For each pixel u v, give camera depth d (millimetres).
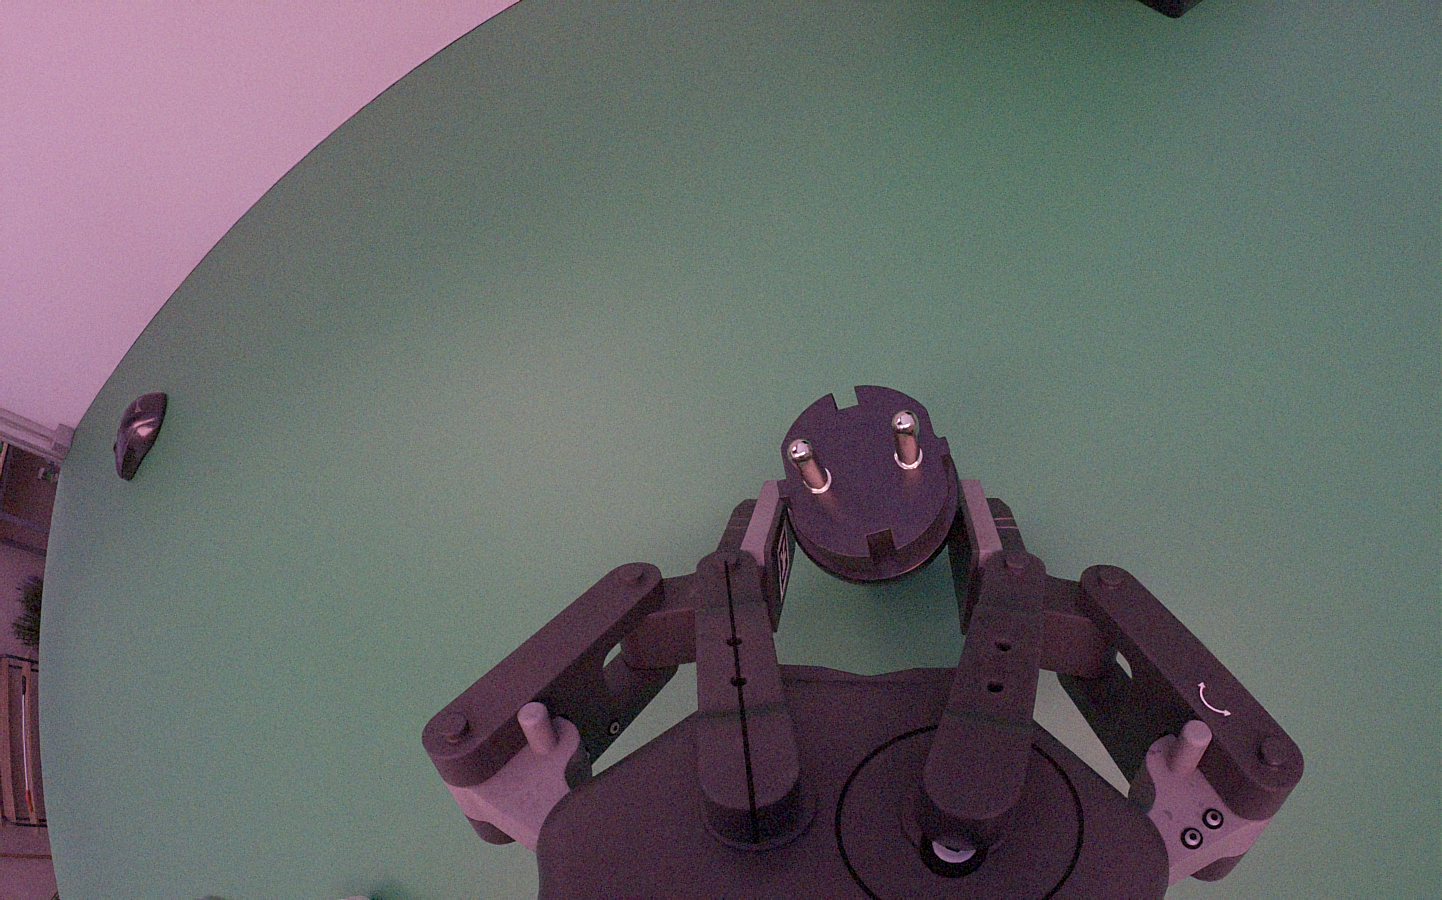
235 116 404
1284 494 143
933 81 239
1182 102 192
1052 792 62
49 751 445
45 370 529
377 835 221
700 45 302
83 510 520
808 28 279
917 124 234
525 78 357
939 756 63
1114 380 177
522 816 77
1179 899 119
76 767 386
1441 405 116
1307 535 136
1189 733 62
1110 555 163
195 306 488
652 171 277
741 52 288
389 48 417
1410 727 97
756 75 277
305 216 424
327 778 240
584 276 269
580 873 62
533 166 314
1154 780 64
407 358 299
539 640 105
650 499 223
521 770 85
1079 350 184
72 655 441
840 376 212
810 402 213
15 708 1871
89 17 229
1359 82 153
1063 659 101
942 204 218
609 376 246
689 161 271
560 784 83
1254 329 160
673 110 288
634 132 293
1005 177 212
